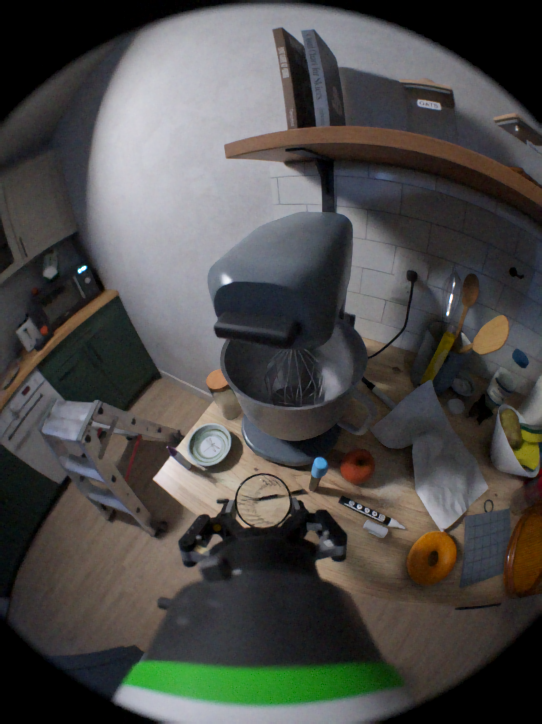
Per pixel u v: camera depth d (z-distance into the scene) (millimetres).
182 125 357
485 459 313
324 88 130
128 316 1421
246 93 248
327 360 430
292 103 164
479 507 250
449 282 384
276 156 295
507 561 126
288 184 419
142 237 787
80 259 1264
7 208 377
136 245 843
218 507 348
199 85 232
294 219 258
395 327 549
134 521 1030
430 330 428
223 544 137
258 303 172
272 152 253
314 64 93
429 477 327
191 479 388
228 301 182
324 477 371
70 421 694
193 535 145
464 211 257
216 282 177
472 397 429
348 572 245
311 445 385
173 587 757
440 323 421
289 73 115
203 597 53
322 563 264
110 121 336
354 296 556
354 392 270
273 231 212
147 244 806
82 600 516
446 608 429
